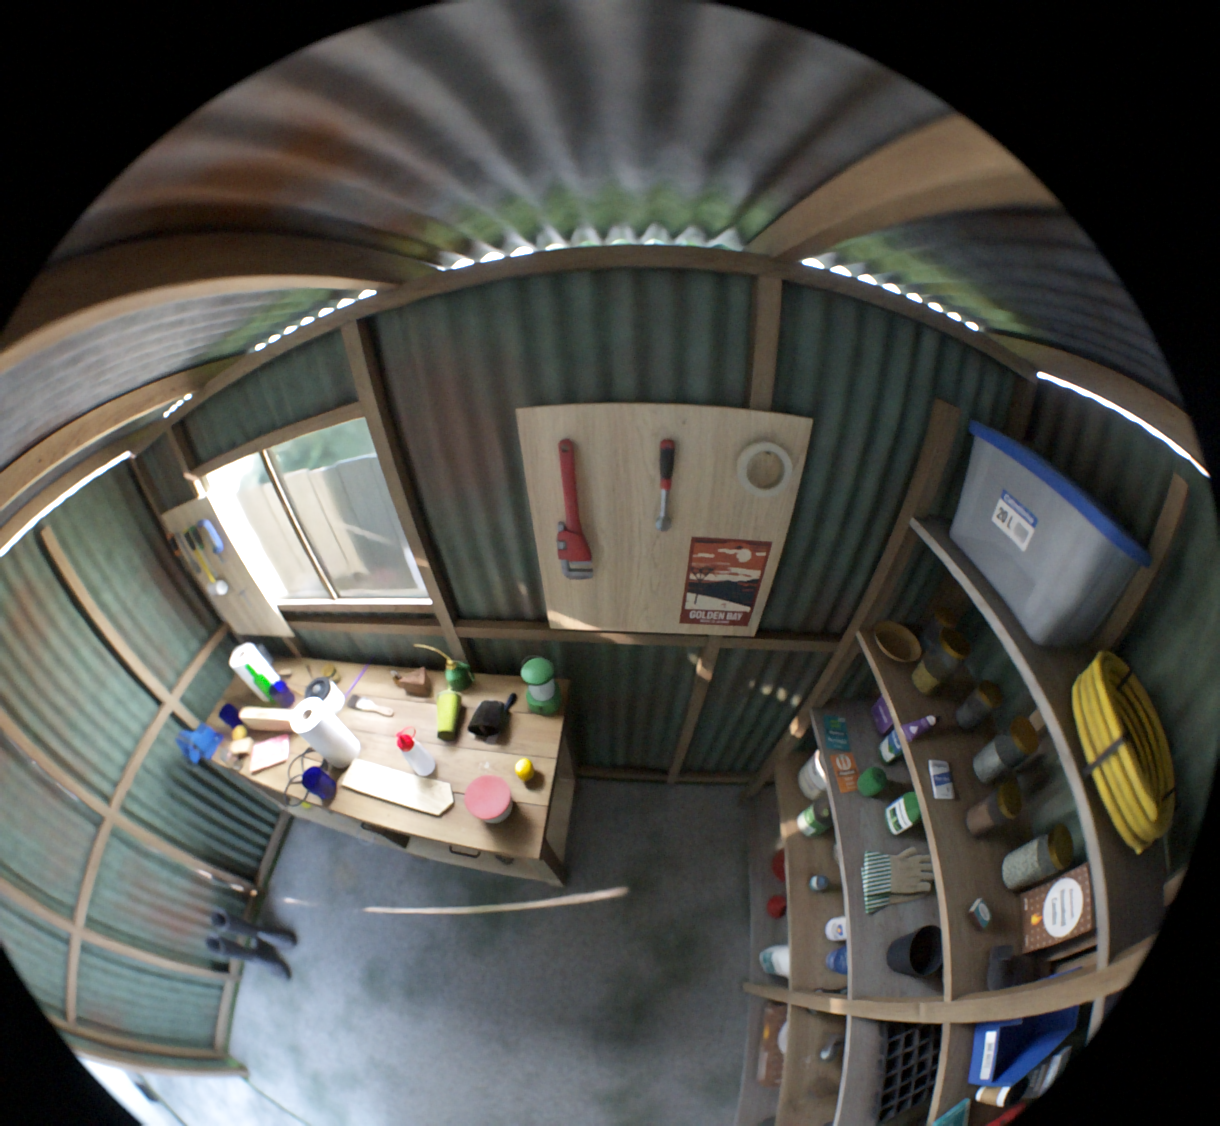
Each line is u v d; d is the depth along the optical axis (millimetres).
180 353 400
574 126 144
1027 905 255
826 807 1074
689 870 1528
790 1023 670
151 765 923
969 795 478
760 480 709
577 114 124
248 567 1072
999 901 306
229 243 147
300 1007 977
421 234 383
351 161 128
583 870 1577
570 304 562
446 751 1112
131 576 851
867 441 634
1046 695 261
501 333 614
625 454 719
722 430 649
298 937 1257
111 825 624
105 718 722
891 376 518
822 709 1077
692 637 1089
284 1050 760
